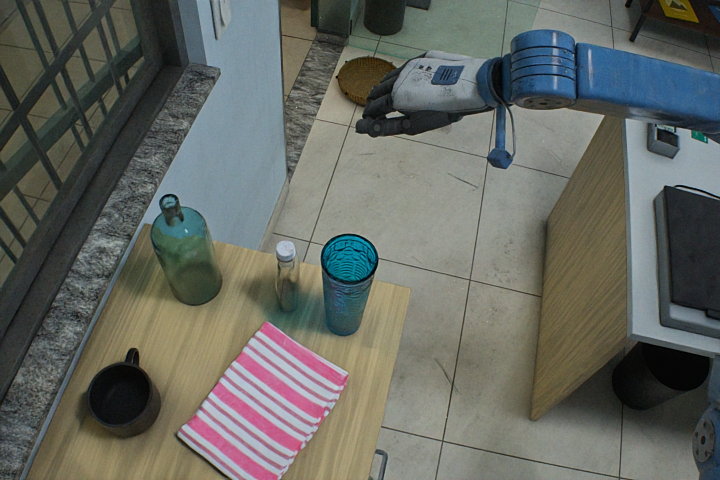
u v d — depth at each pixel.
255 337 0.932
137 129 1.070
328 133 2.466
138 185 1.017
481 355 1.981
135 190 1.011
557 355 1.747
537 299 2.111
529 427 1.854
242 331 0.959
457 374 1.939
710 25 2.842
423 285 2.111
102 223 0.970
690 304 1.218
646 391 1.758
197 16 1.089
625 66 0.671
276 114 1.853
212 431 0.851
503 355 1.986
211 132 1.322
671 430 1.868
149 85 1.127
